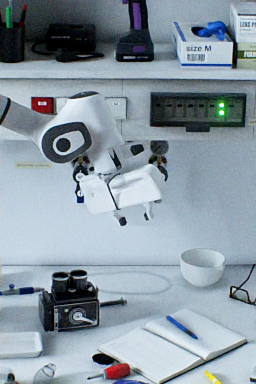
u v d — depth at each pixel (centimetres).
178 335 251.5
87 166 281.6
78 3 275.8
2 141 278.6
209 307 270.4
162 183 232.0
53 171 282.4
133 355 244.0
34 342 250.4
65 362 242.3
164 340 249.8
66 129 225.7
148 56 259.2
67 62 258.0
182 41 252.1
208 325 258.1
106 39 279.7
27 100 256.3
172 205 287.6
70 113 227.2
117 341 250.2
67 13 276.6
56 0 275.2
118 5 276.5
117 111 257.6
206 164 283.8
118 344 248.8
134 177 230.4
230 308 270.1
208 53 253.3
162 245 291.8
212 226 290.5
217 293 278.2
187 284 283.0
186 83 256.8
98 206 238.7
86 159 280.9
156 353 245.1
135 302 272.2
